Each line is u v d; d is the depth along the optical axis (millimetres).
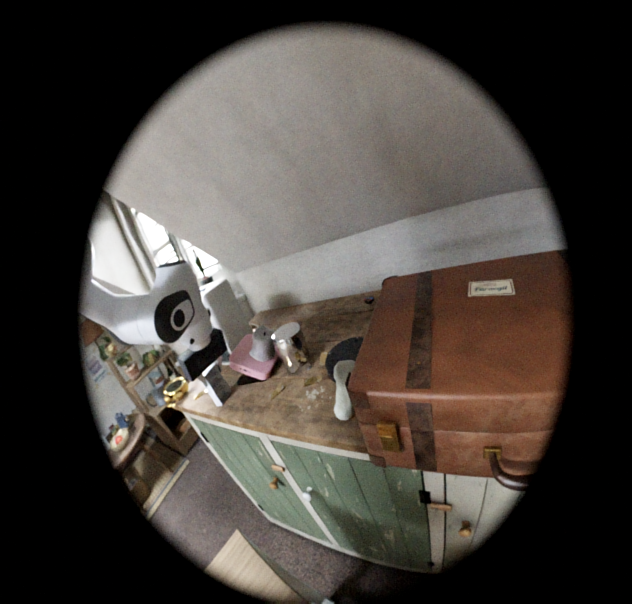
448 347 298
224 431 705
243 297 1201
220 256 1028
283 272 1048
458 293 391
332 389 543
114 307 397
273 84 409
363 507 575
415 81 384
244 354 693
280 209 743
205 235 886
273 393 607
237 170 607
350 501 585
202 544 1091
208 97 424
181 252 1356
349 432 431
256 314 1258
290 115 469
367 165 576
